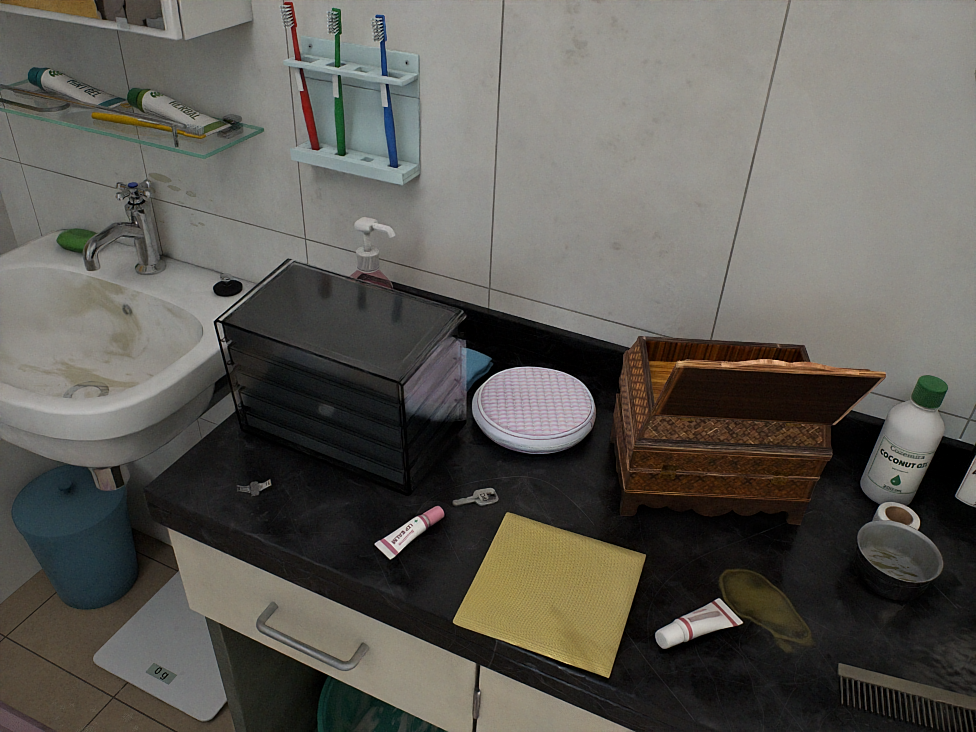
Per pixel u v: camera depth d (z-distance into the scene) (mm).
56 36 1199
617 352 1045
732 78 829
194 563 946
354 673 918
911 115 776
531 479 914
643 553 831
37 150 1352
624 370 888
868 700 701
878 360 917
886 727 680
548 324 1088
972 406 897
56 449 1087
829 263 885
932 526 878
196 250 1310
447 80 967
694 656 732
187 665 1591
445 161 1026
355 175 1097
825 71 788
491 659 757
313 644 924
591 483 912
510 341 1111
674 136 886
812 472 826
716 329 985
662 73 856
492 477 914
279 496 874
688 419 788
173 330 1257
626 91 882
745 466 823
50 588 1754
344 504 869
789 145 839
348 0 967
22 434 1091
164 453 1673
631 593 777
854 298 893
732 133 857
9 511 1671
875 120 792
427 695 875
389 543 820
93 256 1183
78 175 1340
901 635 759
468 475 915
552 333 1074
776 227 889
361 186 1102
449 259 1103
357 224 1028
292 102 1079
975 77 715
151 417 1056
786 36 787
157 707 1540
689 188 909
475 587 774
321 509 862
